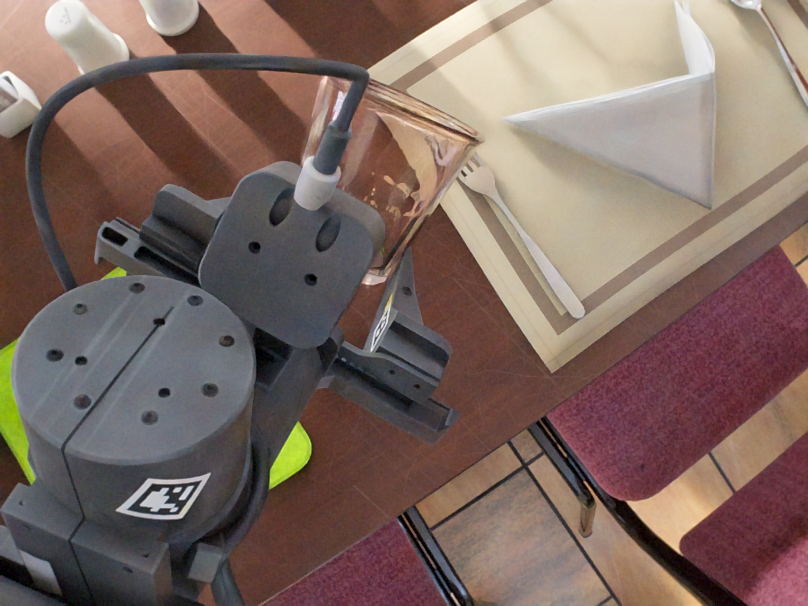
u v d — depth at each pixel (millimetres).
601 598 1308
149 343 185
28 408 164
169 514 183
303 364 281
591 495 939
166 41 622
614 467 871
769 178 606
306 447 591
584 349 599
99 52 576
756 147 609
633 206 605
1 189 612
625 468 867
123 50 610
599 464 878
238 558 585
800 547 666
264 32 622
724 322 874
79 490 172
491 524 1321
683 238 602
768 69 615
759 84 615
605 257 602
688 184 587
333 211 216
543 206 605
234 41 622
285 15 624
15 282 605
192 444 168
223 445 178
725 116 612
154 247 308
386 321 321
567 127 581
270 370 263
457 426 594
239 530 209
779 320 875
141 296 196
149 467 164
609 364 598
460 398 596
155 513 180
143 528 185
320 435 594
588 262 602
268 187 217
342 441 593
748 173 607
